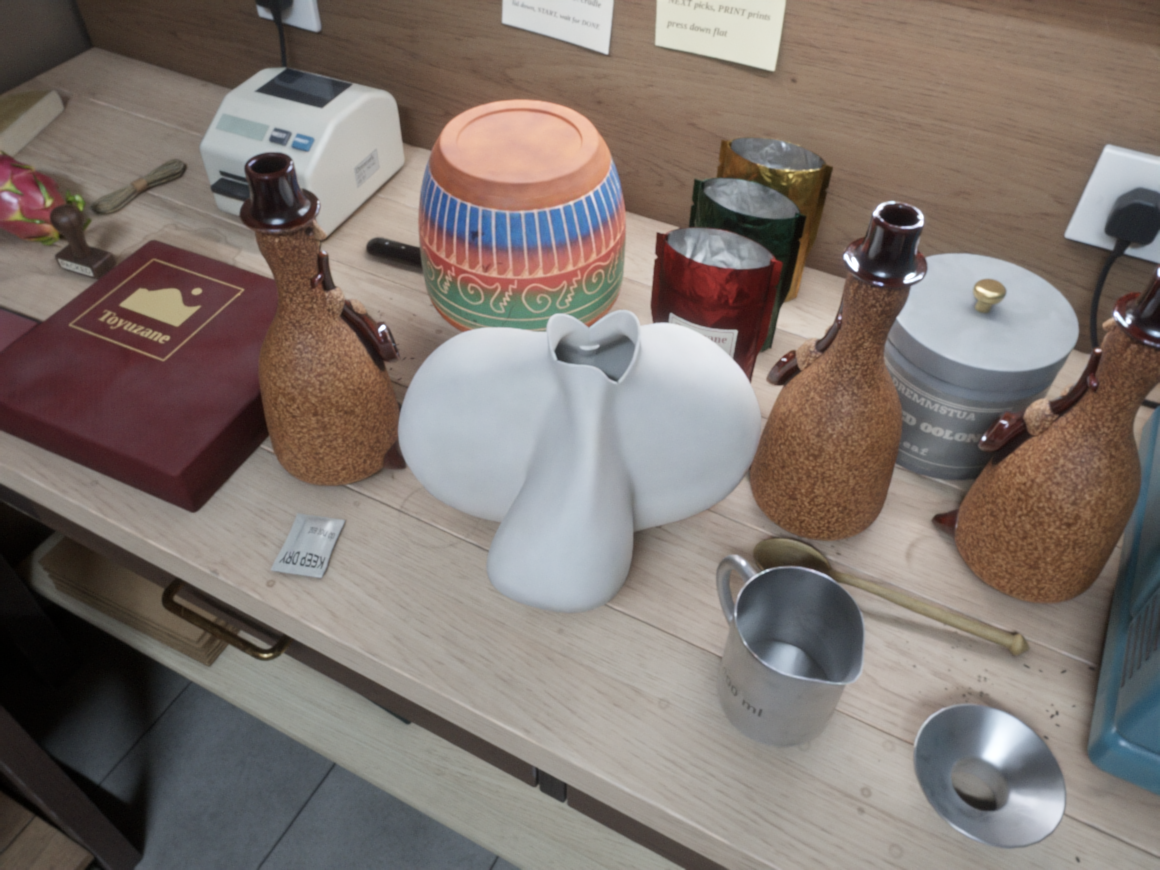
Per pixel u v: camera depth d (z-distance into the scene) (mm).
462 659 670
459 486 681
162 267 882
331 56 1103
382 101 1006
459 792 1240
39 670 1516
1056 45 736
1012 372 692
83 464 782
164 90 1220
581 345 647
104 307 842
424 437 657
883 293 596
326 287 683
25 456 794
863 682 661
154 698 1563
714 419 650
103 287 861
